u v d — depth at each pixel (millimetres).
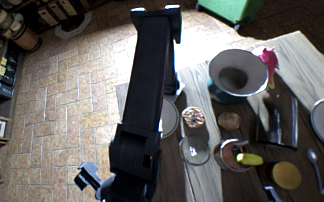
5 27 2061
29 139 1746
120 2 2207
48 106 1859
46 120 1773
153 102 224
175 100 612
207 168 467
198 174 470
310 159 356
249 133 459
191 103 582
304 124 400
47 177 1444
